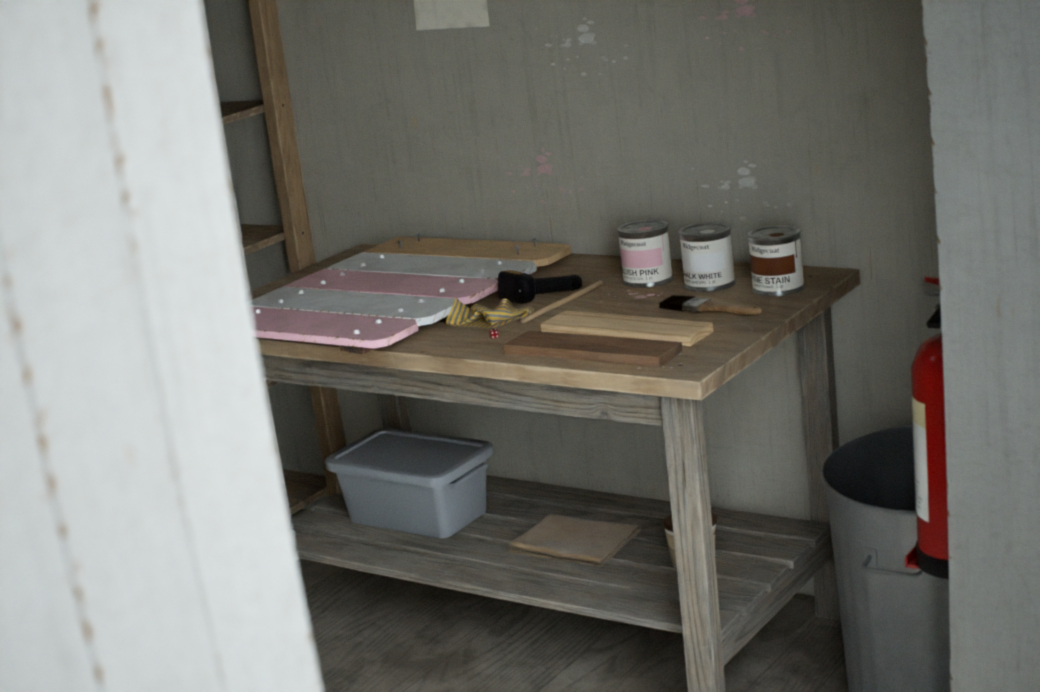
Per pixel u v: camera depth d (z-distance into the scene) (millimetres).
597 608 3279
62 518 639
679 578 3064
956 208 2089
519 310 3348
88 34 656
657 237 3419
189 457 731
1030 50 1961
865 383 3472
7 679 600
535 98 3718
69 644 640
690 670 3122
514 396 3174
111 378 673
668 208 3613
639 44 3518
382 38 3911
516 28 3685
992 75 2001
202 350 743
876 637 2981
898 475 3235
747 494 3740
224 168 762
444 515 3679
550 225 3811
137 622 688
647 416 3009
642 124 3581
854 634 3047
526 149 3779
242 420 777
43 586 625
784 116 3378
